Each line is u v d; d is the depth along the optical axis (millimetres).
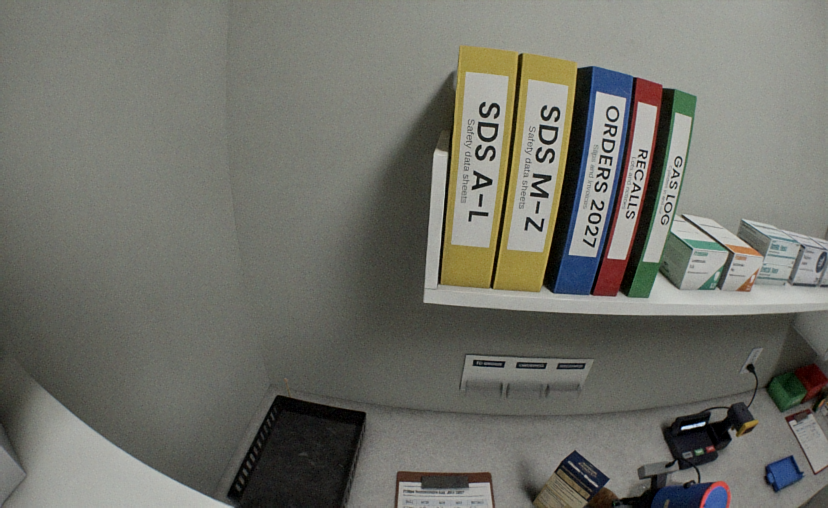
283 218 731
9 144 167
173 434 490
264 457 708
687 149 359
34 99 190
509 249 436
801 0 345
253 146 671
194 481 521
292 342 873
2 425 88
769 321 739
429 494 673
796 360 805
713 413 813
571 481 538
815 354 791
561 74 347
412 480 709
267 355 906
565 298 446
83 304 316
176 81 466
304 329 850
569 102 359
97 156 327
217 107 609
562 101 359
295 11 554
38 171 223
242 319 801
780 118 510
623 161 383
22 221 205
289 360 903
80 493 95
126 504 108
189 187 563
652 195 401
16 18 112
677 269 483
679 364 817
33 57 166
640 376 839
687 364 816
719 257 445
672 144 360
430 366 861
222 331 707
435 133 637
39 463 91
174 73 454
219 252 690
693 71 522
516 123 375
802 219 596
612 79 341
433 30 560
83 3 211
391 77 601
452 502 654
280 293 812
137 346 429
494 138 384
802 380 733
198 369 605
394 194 691
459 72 358
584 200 402
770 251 456
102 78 299
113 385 359
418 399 916
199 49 502
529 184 401
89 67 268
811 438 530
